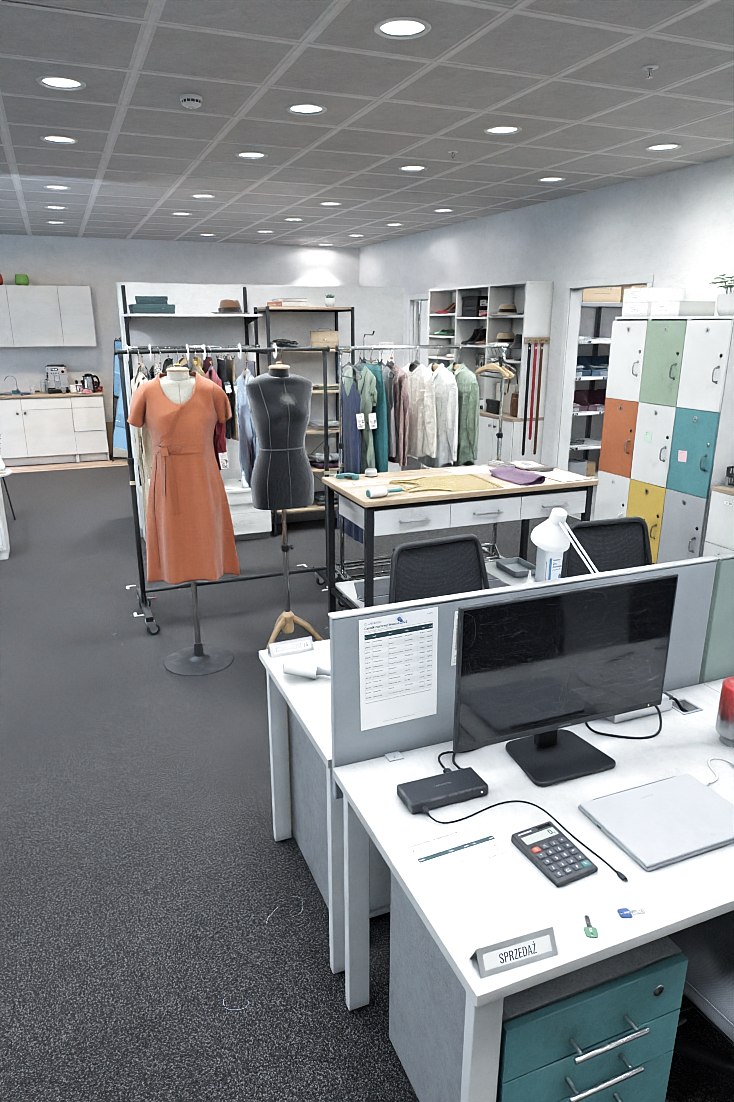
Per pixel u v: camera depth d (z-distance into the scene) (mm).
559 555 4536
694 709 2121
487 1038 1294
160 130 4311
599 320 8377
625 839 1546
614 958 1449
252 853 2612
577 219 6524
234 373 5899
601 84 3489
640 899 1410
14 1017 1996
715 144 4668
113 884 2468
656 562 5473
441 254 8821
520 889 1433
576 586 1964
